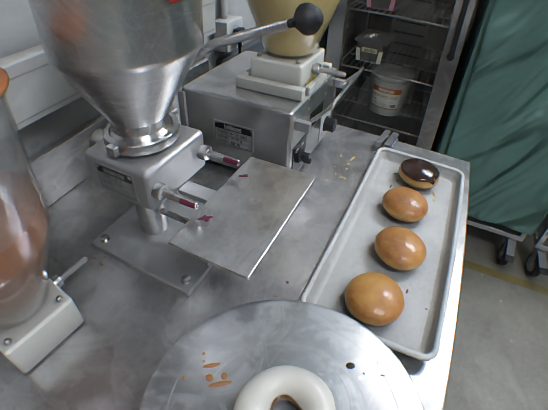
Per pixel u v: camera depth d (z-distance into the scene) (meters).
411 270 0.548
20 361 0.382
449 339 0.458
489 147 1.414
